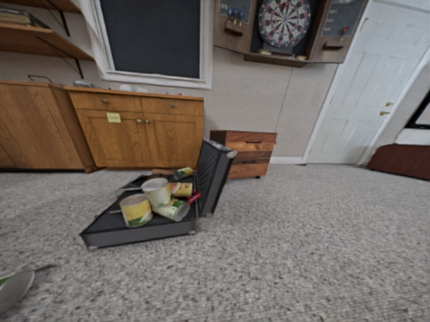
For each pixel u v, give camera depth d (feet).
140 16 2.928
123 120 2.654
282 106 4.095
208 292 0.877
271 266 1.069
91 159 3.043
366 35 3.529
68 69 3.113
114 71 3.163
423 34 3.680
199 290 0.886
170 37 3.142
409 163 3.732
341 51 3.232
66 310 0.761
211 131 3.053
